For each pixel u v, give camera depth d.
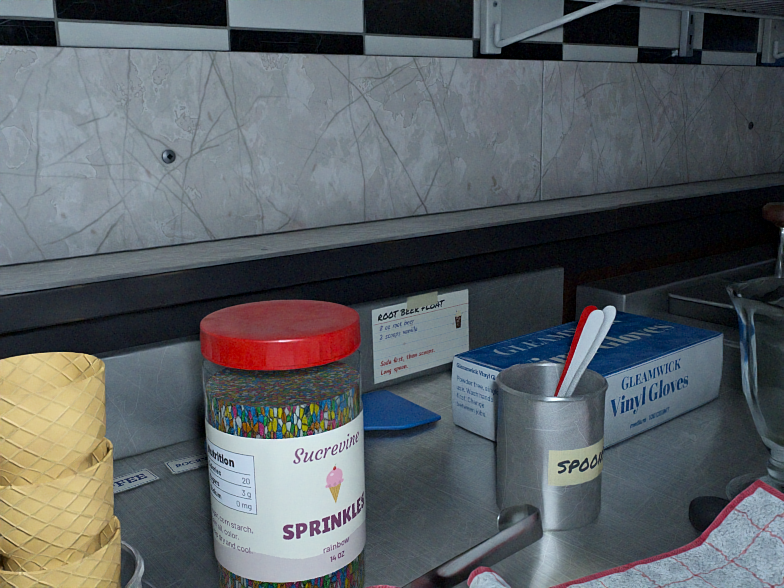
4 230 0.605
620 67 1.001
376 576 0.491
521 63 0.898
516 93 0.901
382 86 0.790
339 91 0.762
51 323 0.555
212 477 0.445
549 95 0.934
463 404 0.706
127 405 0.656
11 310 0.538
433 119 0.836
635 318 0.818
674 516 0.556
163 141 0.667
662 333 0.763
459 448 0.672
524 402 0.526
